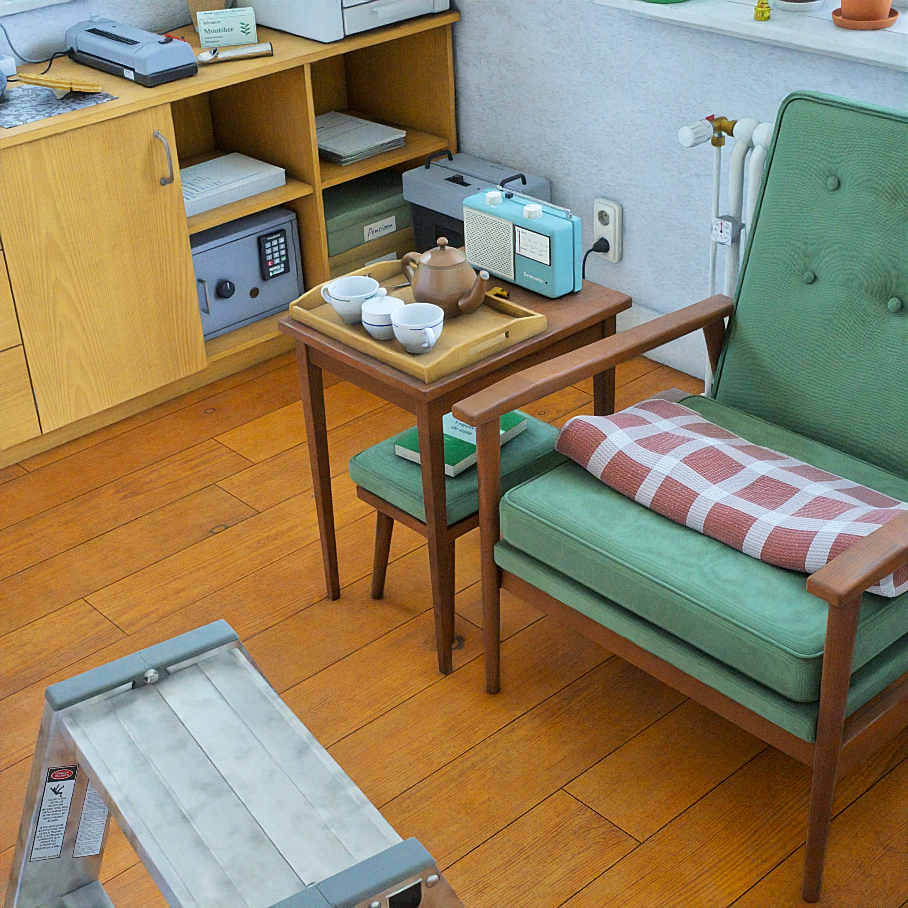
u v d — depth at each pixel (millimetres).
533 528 2407
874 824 2366
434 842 2378
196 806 1391
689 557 2267
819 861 2192
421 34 3947
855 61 3024
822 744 2089
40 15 3616
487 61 3852
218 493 3325
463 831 2396
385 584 2993
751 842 2345
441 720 2630
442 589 2642
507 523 2456
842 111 2541
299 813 1376
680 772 2488
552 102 3731
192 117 3967
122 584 3039
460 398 2505
